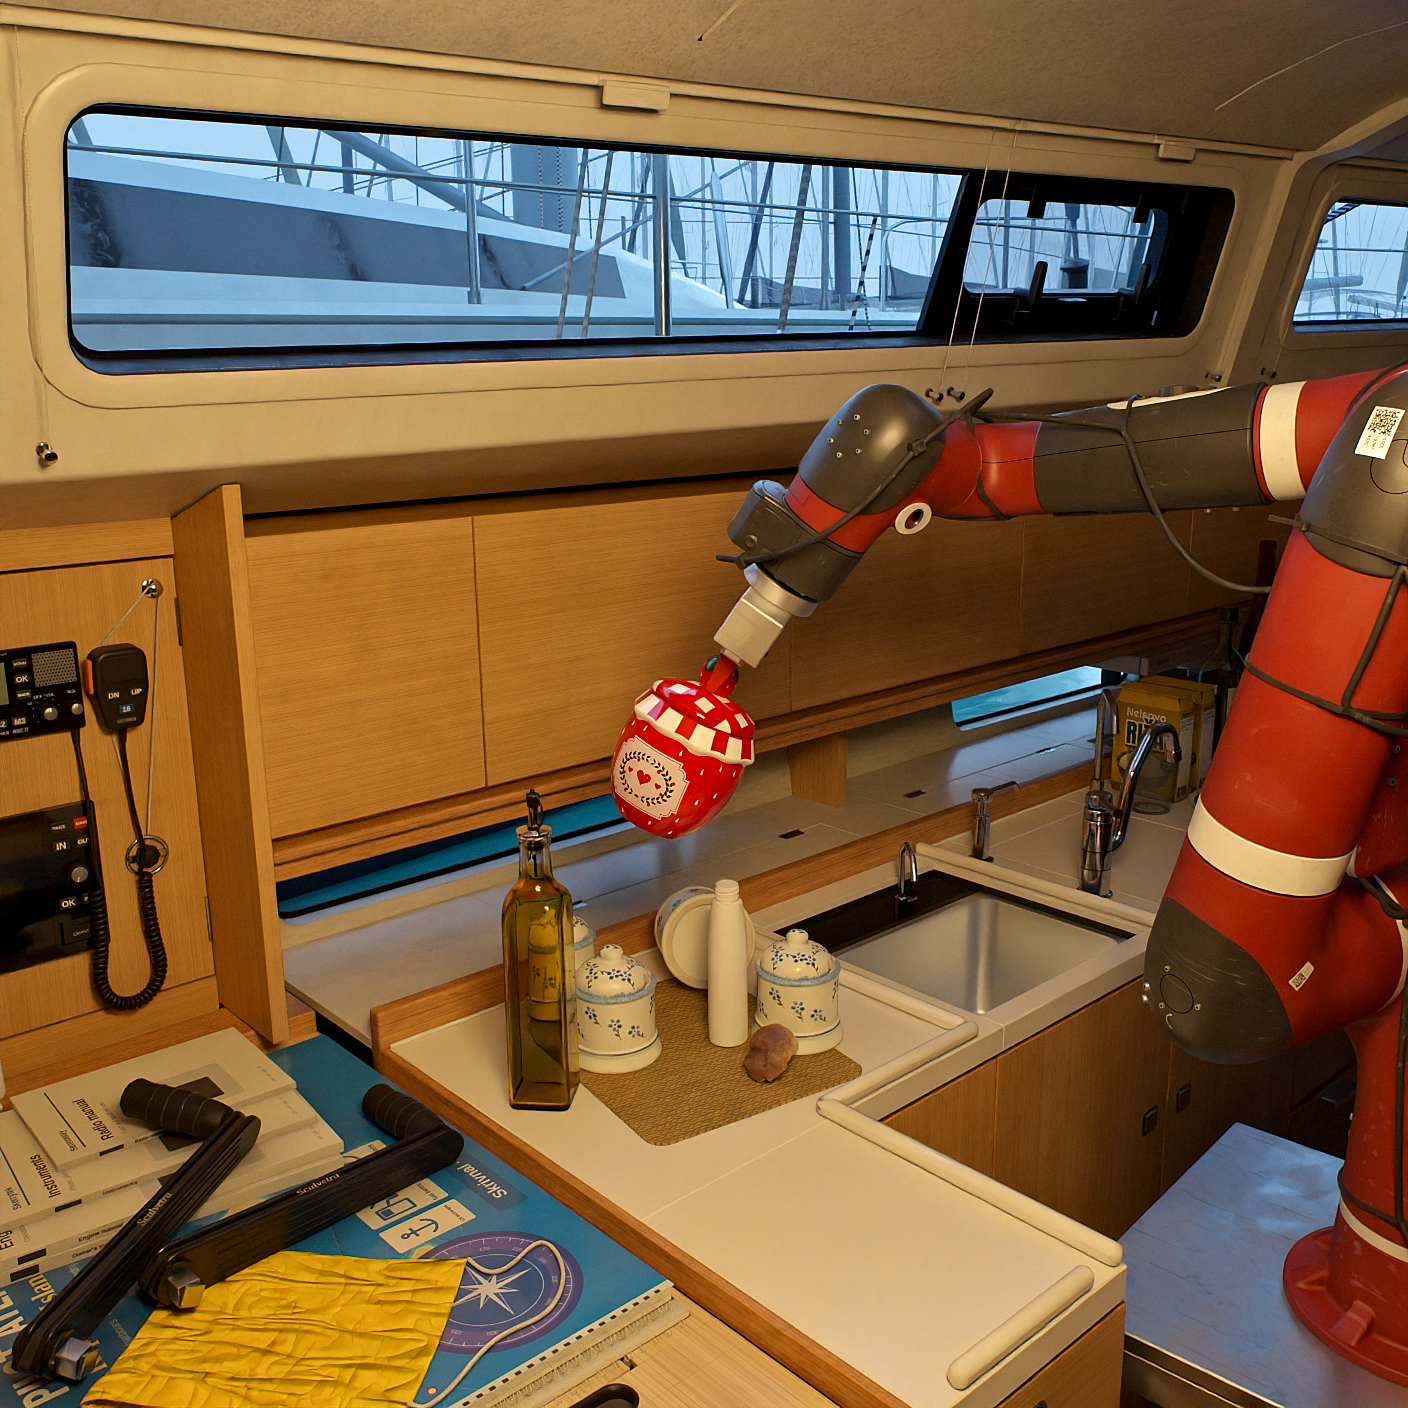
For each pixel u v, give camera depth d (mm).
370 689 1438
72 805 1358
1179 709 2121
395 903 1742
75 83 1018
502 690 1551
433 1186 1178
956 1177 1153
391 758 1468
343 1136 1257
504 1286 1049
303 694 1387
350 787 1440
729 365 1511
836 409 1650
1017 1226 1105
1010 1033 1451
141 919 1437
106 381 1122
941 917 1794
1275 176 1988
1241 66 1595
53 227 1050
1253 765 918
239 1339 991
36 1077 1356
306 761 1402
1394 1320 1083
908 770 2331
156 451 1177
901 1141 1198
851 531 1113
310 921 1668
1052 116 1583
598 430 1449
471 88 1209
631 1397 966
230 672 1339
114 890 1413
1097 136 1679
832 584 1145
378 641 1435
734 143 1392
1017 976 1824
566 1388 965
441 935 1673
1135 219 1876
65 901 1366
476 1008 1475
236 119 1130
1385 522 838
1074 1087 1566
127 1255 1020
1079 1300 1017
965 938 1839
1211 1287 1170
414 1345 985
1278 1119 1979
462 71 1198
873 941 1705
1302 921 945
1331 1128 2126
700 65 1266
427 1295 1038
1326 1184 1315
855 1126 1234
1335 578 863
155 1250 1029
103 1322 1014
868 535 1122
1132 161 1775
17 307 1064
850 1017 1462
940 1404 917
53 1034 1395
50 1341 942
